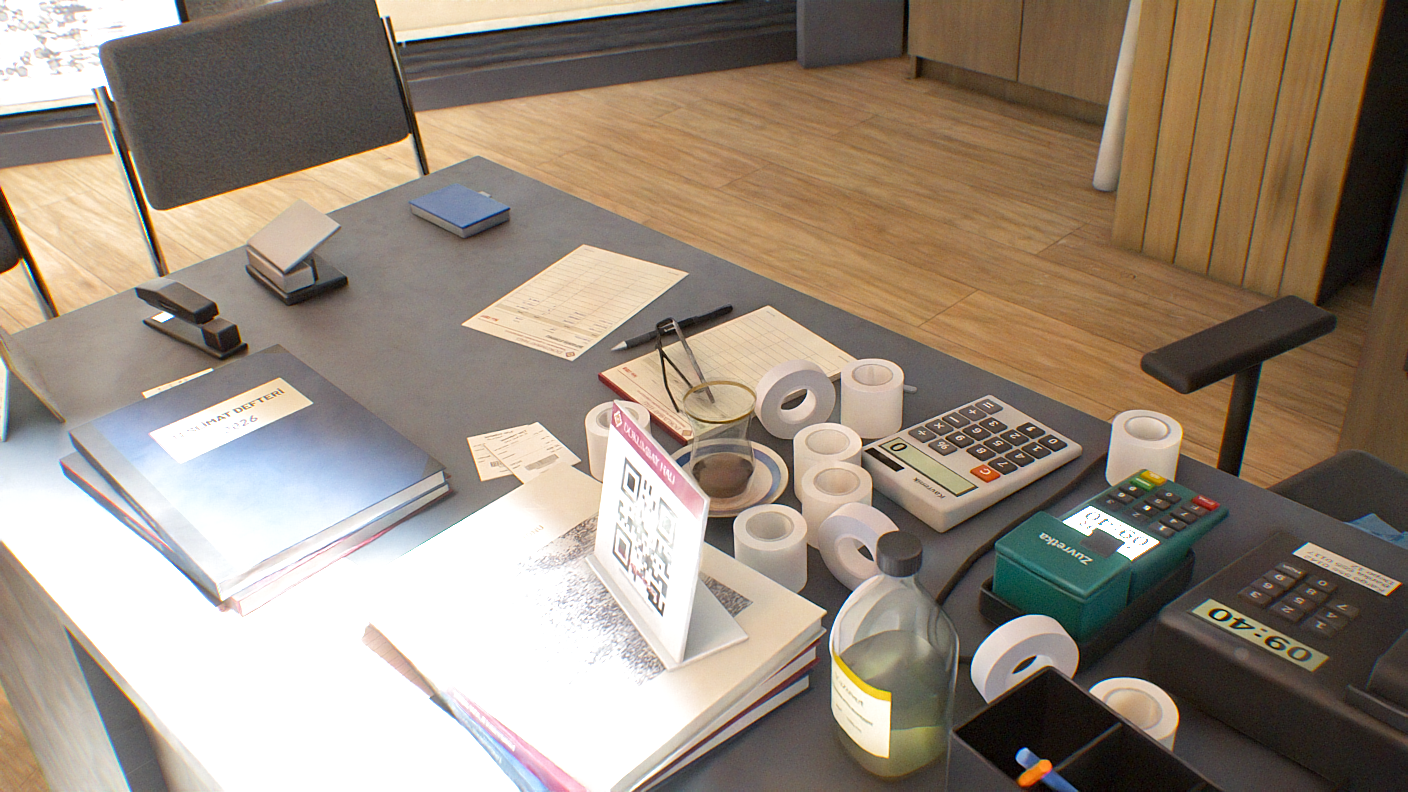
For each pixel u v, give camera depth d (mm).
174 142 2138
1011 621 920
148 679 1012
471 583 999
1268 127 2742
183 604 1082
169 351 1418
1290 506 1121
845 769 910
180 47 2111
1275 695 881
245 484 1152
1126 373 2673
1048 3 3612
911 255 3129
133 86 2085
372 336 1425
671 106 3979
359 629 1046
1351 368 2651
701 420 1099
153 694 999
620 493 963
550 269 1532
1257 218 2841
